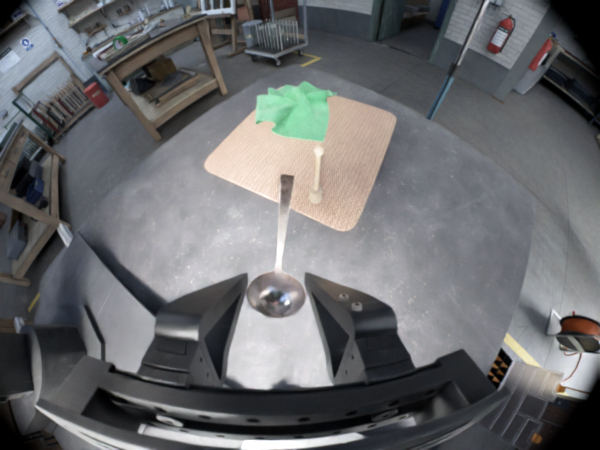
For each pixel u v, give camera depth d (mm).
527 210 253
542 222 953
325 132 356
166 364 50
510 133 1369
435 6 2763
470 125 1427
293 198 303
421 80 1786
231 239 290
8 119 1613
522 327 716
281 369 211
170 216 319
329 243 273
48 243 1345
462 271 232
